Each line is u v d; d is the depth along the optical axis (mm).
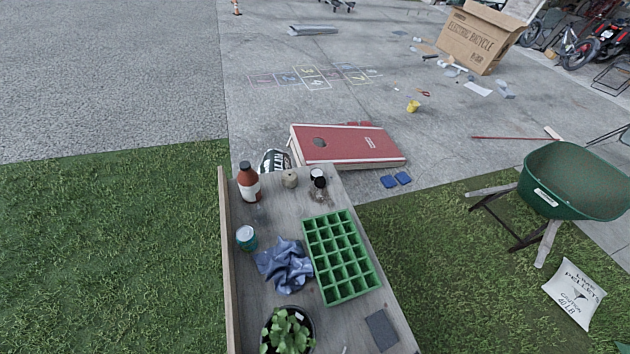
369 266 804
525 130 3357
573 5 11956
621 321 1687
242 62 3516
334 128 2382
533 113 3763
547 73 5224
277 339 436
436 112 3333
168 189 1885
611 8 11267
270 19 4983
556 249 2038
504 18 4157
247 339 650
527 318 1614
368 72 3899
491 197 2116
